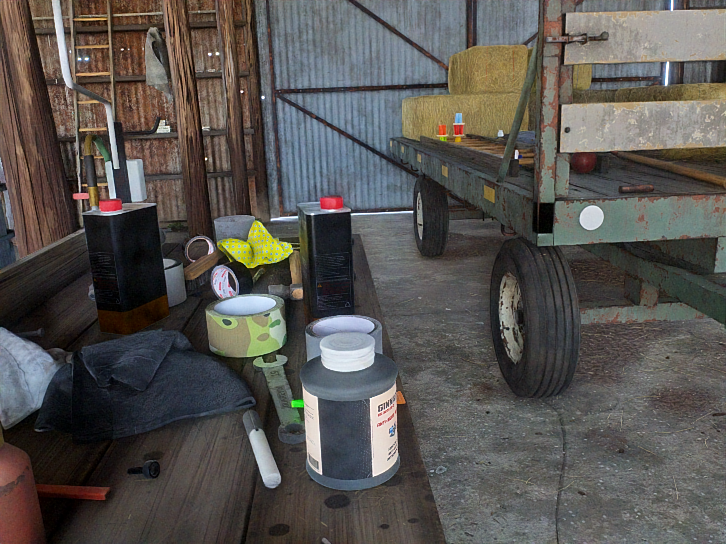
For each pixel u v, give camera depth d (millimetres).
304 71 6770
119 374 701
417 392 2657
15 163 1502
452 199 7209
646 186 1859
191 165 3302
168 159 6819
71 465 608
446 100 4865
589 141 1760
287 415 677
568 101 1753
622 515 1814
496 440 2252
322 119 6862
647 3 6786
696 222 1837
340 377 538
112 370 699
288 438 630
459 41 6774
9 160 1503
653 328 3272
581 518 1810
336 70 6783
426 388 2692
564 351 2240
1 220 2147
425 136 4529
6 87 1460
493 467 2085
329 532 497
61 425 666
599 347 3054
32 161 1514
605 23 1682
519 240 2454
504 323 2714
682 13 1686
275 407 704
